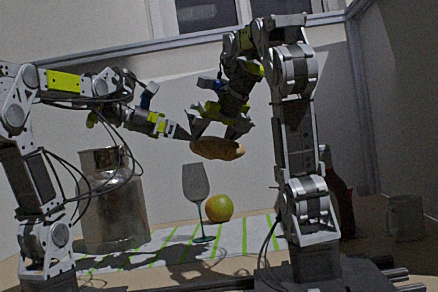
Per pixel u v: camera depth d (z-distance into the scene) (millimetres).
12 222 1571
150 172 1741
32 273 806
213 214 1561
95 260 1307
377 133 1612
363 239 1114
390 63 1357
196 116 1040
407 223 1031
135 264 1203
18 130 778
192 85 1715
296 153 798
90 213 1358
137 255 1298
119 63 1721
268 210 1692
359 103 1657
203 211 1742
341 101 1698
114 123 1044
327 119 1704
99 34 1827
